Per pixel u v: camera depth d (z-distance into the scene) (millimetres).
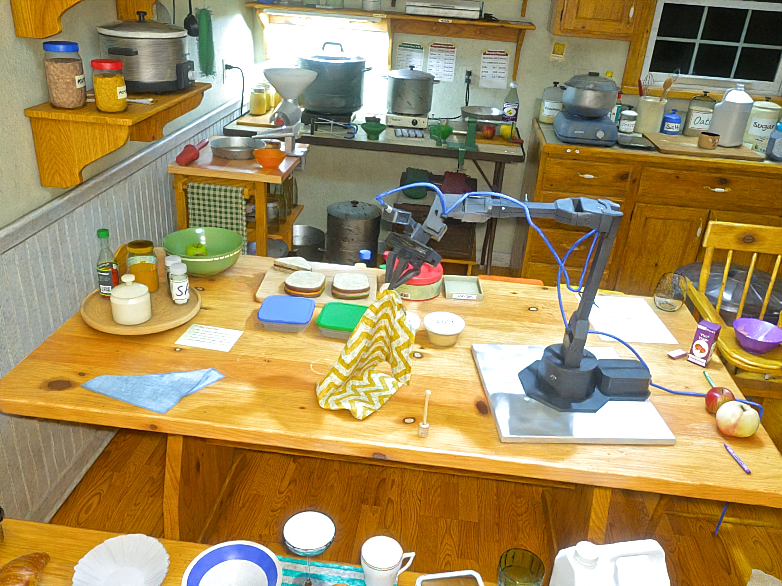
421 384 1595
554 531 2122
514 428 1436
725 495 1354
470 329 1853
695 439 1475
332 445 1402
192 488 1909
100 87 1791
